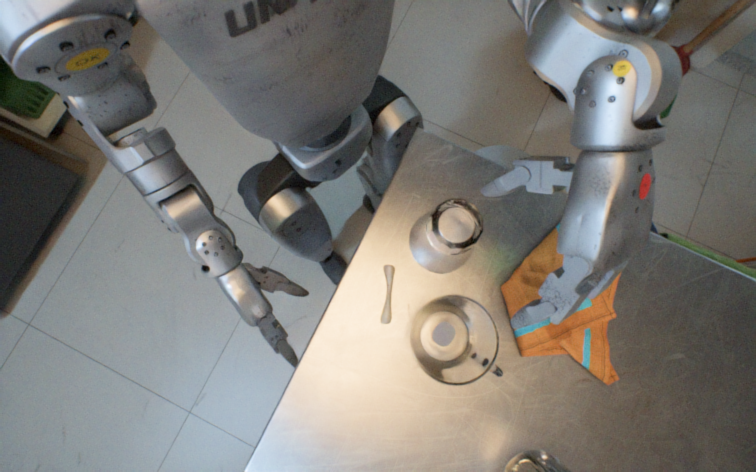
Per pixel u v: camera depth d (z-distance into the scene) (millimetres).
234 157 1353
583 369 457
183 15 227
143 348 1237
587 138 261
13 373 1224
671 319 467
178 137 1367
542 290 310
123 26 233
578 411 449
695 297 472
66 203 1324
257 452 441
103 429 1193
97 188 1334
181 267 1284
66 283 1275
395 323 467
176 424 1196
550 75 274
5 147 1012
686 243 529
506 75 1408
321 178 578
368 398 452
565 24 255
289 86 324
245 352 1234
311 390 453
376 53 392
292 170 579
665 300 471
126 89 372
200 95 1396
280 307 1259
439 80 1405
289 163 586
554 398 451
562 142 1361
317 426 446
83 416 1200
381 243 485
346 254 1290
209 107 1388
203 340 1241
